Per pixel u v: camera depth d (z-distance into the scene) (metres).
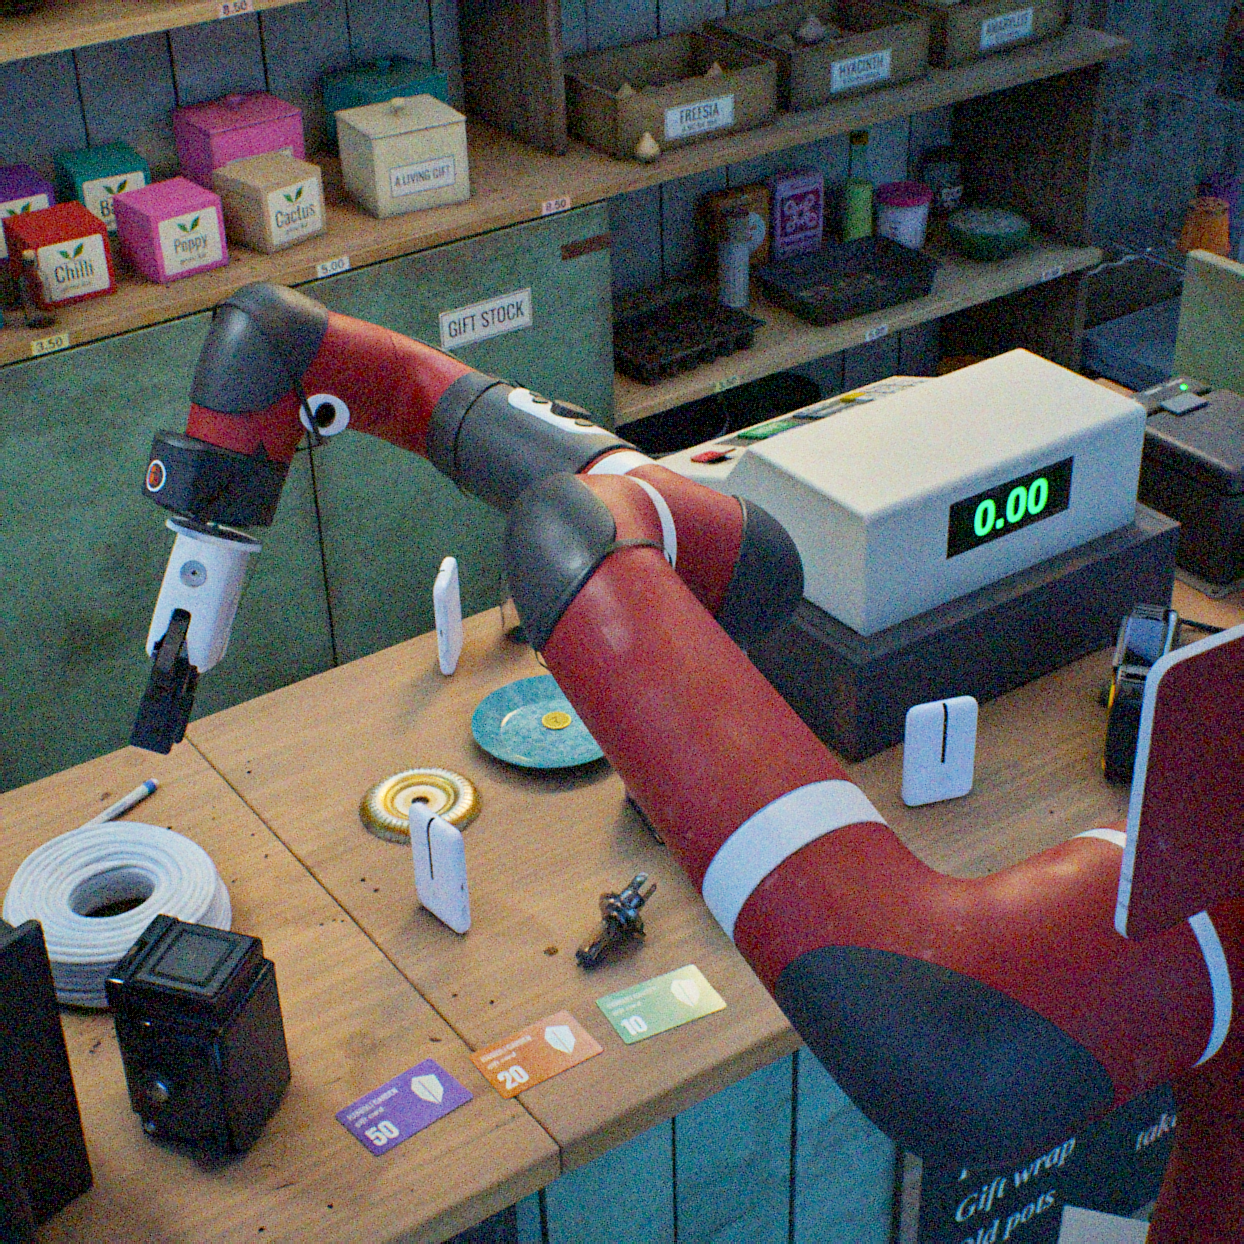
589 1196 1.531
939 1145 1.019
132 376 2.792
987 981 1.015
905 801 1.748
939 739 1.717
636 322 3.545
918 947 1.030
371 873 1.699
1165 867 0.978
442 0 3.306
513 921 1.642
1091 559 1.888
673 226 3.779
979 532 1.816
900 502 1.746
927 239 3.950
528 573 1.250
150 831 1.666
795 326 3.624
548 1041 1.524
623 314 3.691
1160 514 1.955
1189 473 2.015
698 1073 1.495
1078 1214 1.369
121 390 2.791
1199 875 0.995
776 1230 1.702
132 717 3.029
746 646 1.377
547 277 3.125
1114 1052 1.027
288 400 1.543
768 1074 1.601
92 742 3.007
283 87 3.207
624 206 3.697
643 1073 1.494
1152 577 1.948
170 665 1.532
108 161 2.971
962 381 1.938
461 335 3.078
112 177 2.948
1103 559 1.891
